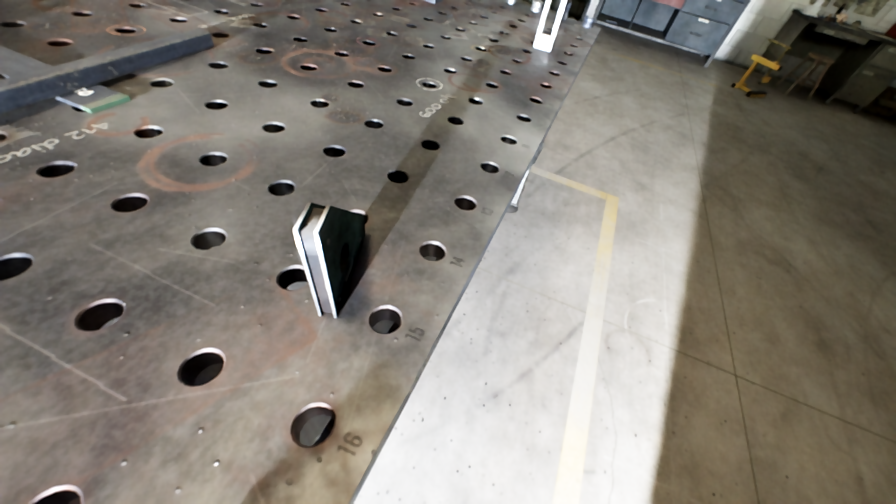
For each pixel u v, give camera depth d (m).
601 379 1.258
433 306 0.330
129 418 0.229
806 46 4.604
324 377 0.269
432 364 1.183
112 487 0.205
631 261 1.724
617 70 3.843
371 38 0.778
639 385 1.269
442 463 0.990
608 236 1.826
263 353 0.273
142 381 0.245
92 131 0.409
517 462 1.026
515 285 1.485
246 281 0.313
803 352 1.521
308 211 0.237
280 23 0.742
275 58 0.625
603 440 1.114
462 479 0.973
